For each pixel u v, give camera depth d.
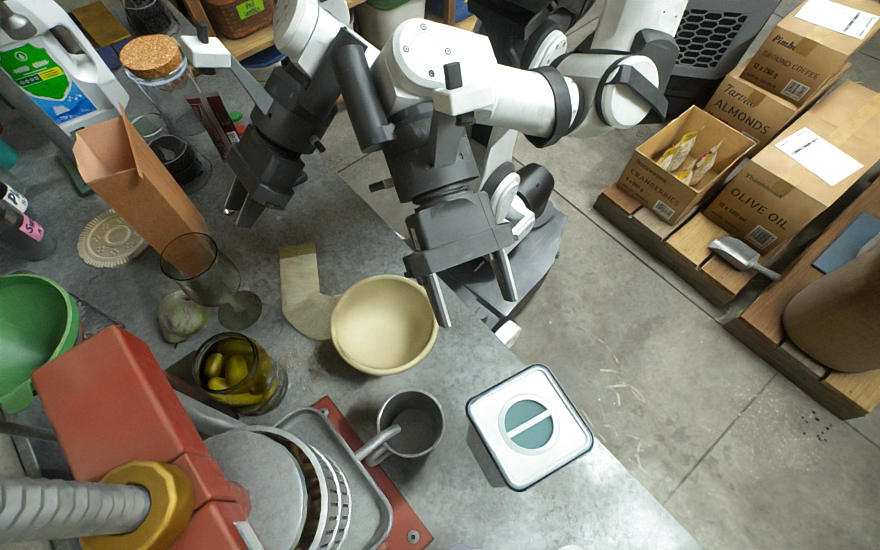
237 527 0.250
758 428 1.459
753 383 1.528
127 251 0.801
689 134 1.685
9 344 0.433
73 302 0.414
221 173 0.887
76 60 0.908
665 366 1.560
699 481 1.388
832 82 1.726
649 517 0.596
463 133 0.444
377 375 0.625
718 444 1.437
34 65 0.822
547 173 1.521
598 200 1.828
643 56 0.492
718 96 1.800
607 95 0.495
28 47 0.800
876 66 2.255
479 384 0.683
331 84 0.494
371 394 0.679
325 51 0.503
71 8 1.555
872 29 1.511
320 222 0.828
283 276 0.772
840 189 1.396
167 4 1.153
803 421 1.468
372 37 2.168
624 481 0.617
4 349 0.430
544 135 0.538
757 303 1.547
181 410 0.299
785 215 1.480
